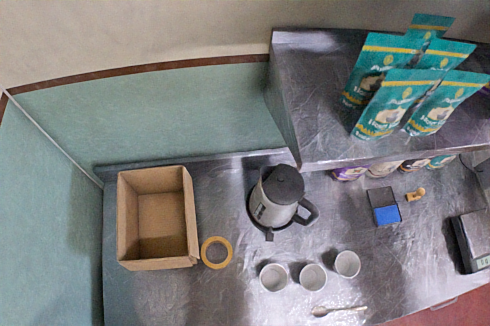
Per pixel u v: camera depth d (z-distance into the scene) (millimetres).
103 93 594
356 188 1005
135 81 580
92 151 814
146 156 894
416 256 907
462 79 328
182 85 617
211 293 843
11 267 483
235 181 997
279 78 485
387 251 913
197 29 483
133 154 870
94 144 780
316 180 1012
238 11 458
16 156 552
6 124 519
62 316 639
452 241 931
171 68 563
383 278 875
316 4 457
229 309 826
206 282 856
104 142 780
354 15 484
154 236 902
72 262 757
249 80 633
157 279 851
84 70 520
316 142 429
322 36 505
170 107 683
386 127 401
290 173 775
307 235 930
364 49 350
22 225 547
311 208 755
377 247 919
